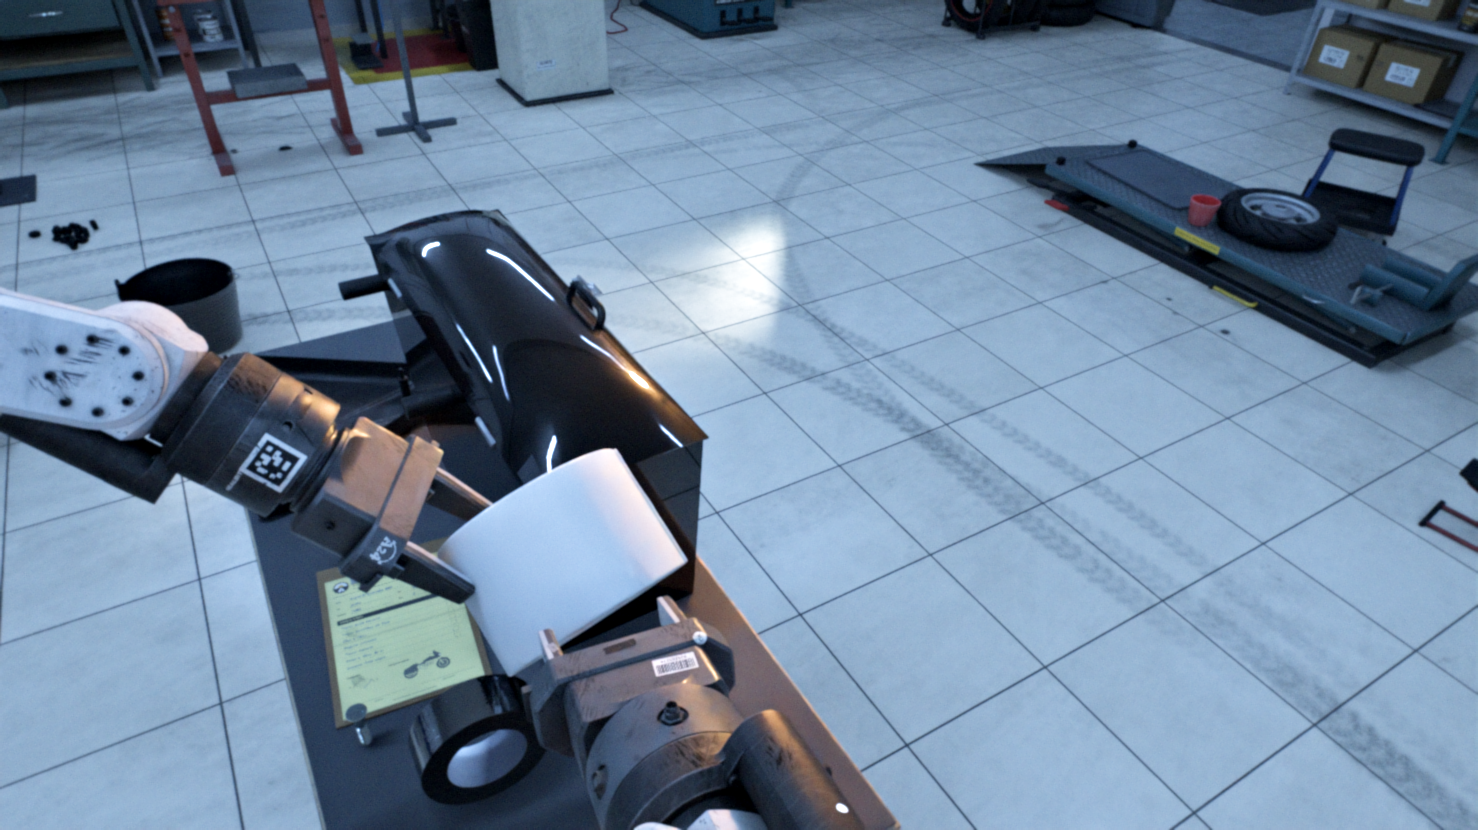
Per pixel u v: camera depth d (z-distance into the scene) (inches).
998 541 96.01
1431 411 117.28
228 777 72.28
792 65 225.50
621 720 18.05
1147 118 203.02
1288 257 134.96
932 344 126.12
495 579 24.88
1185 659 84.55
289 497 23.52
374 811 35.24
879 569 92.29
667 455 37.13
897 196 165.18
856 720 78.25
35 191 154.28
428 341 43.39
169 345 21.53
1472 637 87.74
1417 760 76.93
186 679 79.34
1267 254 135.52
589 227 151.26
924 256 146.89
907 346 125.63
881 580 91.12
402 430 52.75
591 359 38.60
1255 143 192.71
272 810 70.25
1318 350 128.13
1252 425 113.65
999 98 210.66
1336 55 210.50
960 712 79.22
